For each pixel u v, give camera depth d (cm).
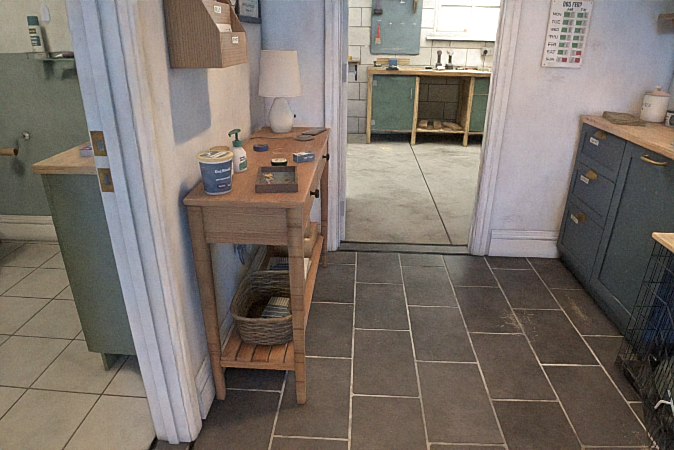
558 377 173.4
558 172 249.5
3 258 257.6
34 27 221.8
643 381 168.7
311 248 223.1
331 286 235.9
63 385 164.8
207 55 119.0
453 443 144.9
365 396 164.0
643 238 180.9
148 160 107.3
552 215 260.1
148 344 125.9
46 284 231.8
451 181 407.8
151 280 118.5
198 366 150.3
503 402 161.3
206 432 147.4
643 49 221.0
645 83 227.7
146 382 133.6
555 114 236.7
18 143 248.9
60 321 202.1
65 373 170.8
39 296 221.0
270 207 128.0
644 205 180.8
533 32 220.9
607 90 230.2
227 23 137.5
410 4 528.4
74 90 243.1
